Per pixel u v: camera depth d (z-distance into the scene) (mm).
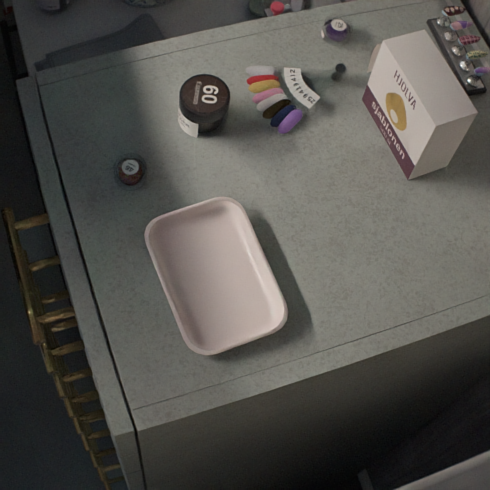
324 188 769
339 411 910
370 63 779
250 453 967
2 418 1791
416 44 729
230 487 1214
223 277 720
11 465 1750
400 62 718
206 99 747
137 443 763
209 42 823
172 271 718
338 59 830
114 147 765
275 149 780
